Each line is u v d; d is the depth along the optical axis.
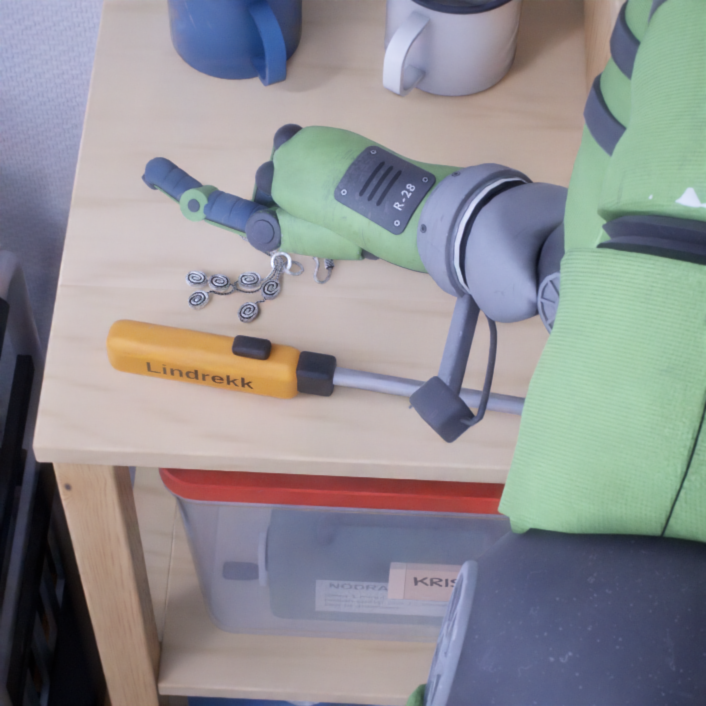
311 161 0.875
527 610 0.449
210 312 1.000
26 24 1.244
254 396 0.971
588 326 0.461
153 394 0.970
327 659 1.276
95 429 0.958
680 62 0.471
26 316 1.386
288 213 0.892
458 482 1.065
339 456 0.952
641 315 0.448
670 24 0.478
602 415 0.452
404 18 1.047
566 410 0.461
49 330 1.571
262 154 1.060
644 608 0.438
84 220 1.032
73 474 1.001
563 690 0.436
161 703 1.310
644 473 0.443
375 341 0.992
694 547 0.449
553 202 0.824
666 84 0.473
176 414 0.964
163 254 1.020
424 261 0.848
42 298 1.529
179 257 1.019
